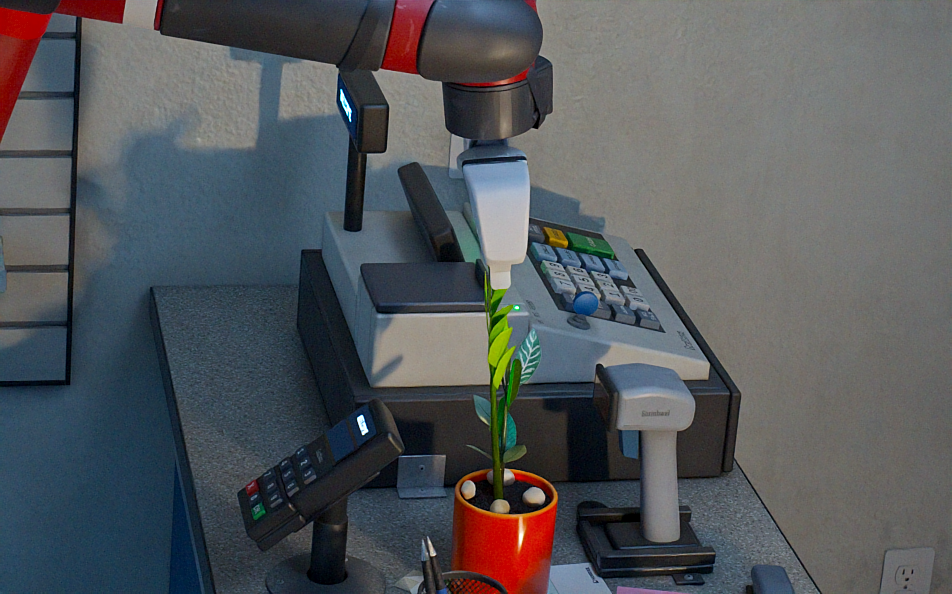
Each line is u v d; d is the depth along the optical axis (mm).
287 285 3155
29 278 3070
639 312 2780
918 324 3372
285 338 3003
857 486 3430
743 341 3325
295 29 2046
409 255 2850
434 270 2717
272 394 2856
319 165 3125
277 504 2387
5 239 3049
